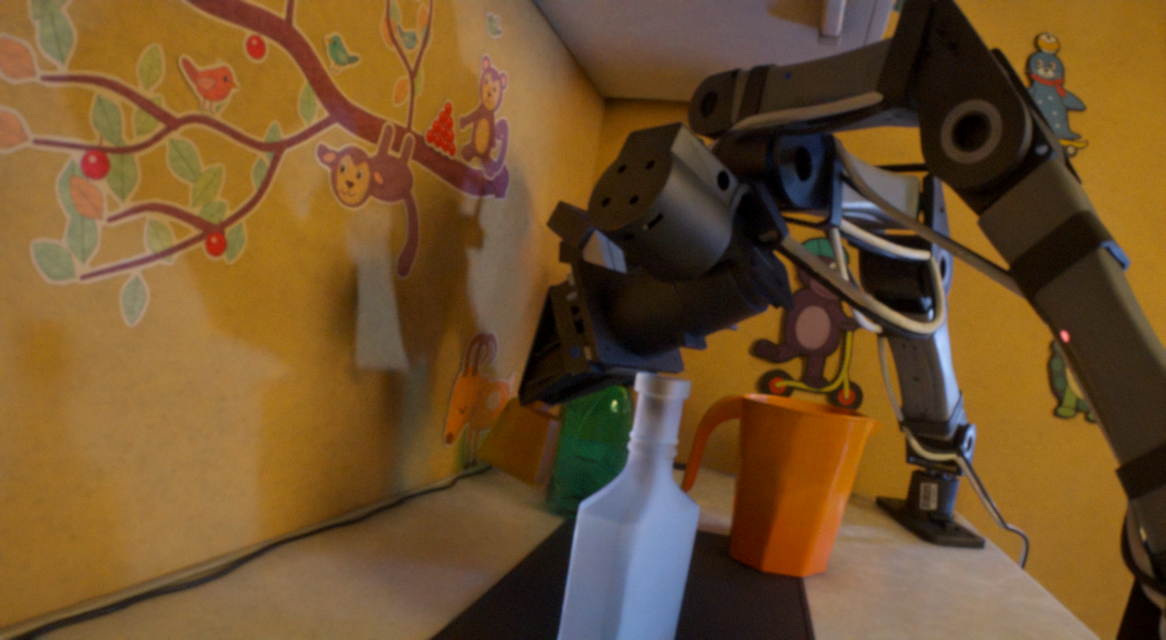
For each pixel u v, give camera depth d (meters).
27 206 0.206
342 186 0.416
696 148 0.321
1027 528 0.775
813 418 0.469
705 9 0.607
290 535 0.406
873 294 0.578
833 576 0.498
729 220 0.334
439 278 0.573
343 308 0.444
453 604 0.361
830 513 0.483
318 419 0.434
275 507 0.397
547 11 0.663
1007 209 0.275
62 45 0.202
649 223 0.319
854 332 0.852
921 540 0.632
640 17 0.649
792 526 0.481
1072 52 0.746
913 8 0.311
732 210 0.343
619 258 0.450
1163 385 0.204
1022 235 0.268
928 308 0.569
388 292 0.497
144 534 0.290
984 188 0.282
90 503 0.255
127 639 0.236
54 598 0.234
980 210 0.291
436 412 0.607
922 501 0.687
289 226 0.374
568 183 0.859
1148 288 0.721
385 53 0.429
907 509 0.707
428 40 0.477
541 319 0.441
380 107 0.439
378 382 0.503
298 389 0.408
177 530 0.314
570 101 0.811
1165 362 0.207
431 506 0.543
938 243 0.345
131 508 0.281
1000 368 0.791
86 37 0.212
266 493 0.387
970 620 0.413
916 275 0.525
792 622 0.394
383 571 0.388
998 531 0.788
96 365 0.254
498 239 0.679
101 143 0.235
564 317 0.419
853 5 0.535
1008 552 0.782
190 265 0.303
